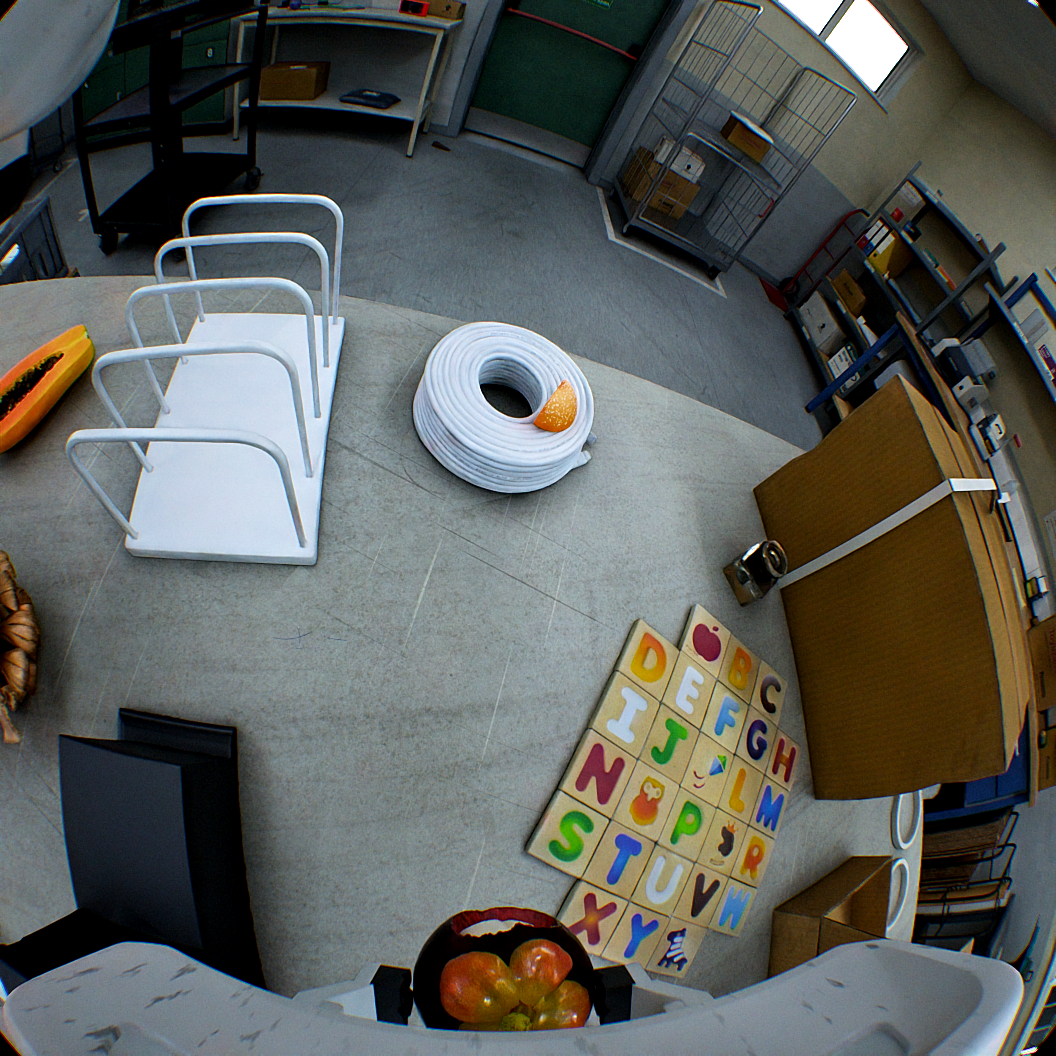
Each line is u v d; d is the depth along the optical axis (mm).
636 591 421
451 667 332
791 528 488
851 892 286
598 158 2489
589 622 390
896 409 343
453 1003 77
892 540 350
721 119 2068
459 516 386
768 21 1303
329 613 314
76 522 245
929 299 1896
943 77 939
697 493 508
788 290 3140
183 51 1013
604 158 2475
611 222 2448
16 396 209
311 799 255
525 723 334
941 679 275
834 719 394
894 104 1419
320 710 284
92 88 813
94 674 215
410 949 229
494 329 416
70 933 56
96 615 231
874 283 2374
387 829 266
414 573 352
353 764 277
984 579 259
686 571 454
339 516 347
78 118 486
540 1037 54
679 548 463
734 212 2712
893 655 336
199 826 155
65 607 218
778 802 374
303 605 309
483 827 289
